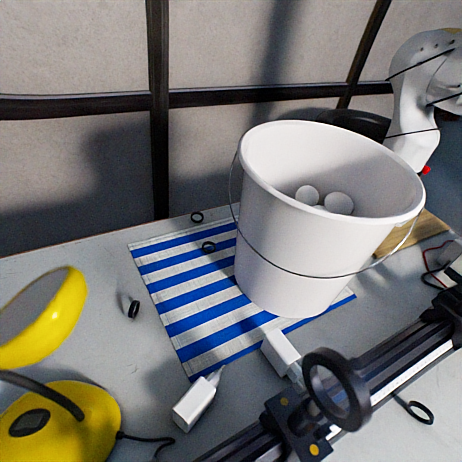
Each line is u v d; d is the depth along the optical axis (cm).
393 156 50.6
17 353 17.2
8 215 114.2
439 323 49.2
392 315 60.2
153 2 92.0
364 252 43.5
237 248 55.7
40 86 93.7
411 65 64.1
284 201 37.2
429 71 61.6
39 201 116.7
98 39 93.2
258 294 54.4
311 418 30.2
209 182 153.8
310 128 55.6
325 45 135.2
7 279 53.8
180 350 48.8
